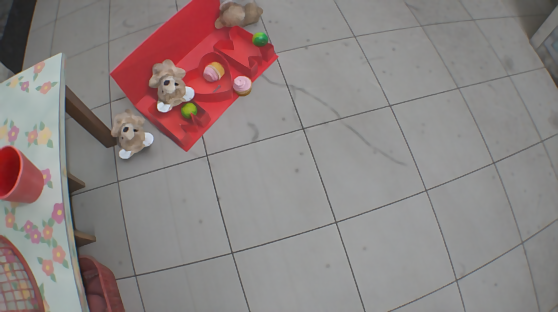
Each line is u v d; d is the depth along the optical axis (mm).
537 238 909
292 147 1039
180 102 1009
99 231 954
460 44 1182
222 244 943
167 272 914
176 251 936
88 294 769
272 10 1233
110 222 964
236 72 1129
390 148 1033
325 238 944
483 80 1124
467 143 1036
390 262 914
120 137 986
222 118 1077
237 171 1016
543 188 970
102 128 953
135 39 1205
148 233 954
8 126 619
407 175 1003
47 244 529
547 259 880
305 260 924
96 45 1207
